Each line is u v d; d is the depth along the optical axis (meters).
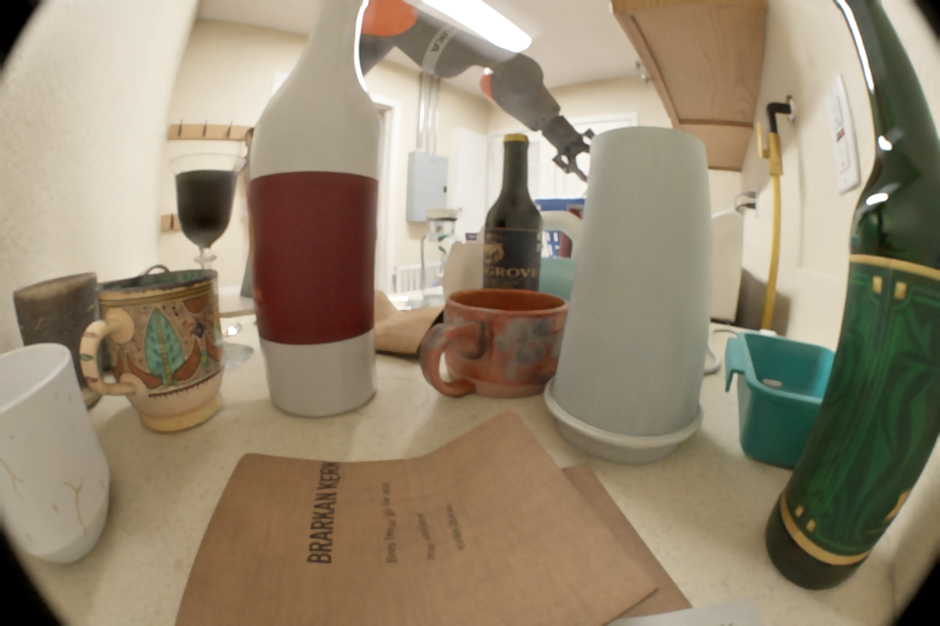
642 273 0.126
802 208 0.330
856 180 0.137
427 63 0.631
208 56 1.106
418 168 2.409
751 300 0.847
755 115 0.681
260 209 0.141
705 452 0.137
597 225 0.142
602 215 0.139
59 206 0.133
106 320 0.082
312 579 0.064
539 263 0.292
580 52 1.866
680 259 0.121
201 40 1.022
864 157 0.117
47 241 0.113
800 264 0.344
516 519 0.086
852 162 0.138
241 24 1.173
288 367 0.157
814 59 0.160
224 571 0.053
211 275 0.142
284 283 0.147
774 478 0.101
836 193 0.194
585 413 0.145
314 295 0.153
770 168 0.363
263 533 0.074
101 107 0.192
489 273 0.292
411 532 0.091
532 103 0.648
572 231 0.449
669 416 0.128
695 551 0.078
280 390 0.162
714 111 0.775
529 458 0.107
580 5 1.313
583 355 0.148
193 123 1.193
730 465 0.121
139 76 0.340
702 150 0.120
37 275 0.095
